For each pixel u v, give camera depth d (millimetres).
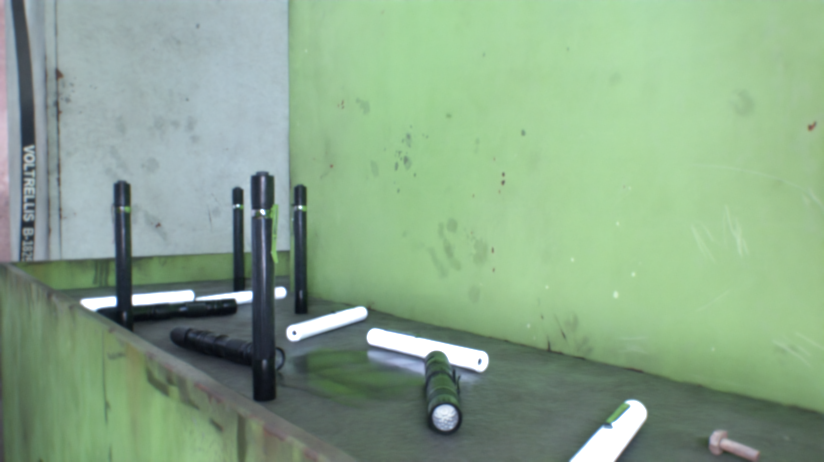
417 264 694
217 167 1113
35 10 1028
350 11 782
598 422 378
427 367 443
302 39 875
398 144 715
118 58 1025
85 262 960
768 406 408
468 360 490
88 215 1011
